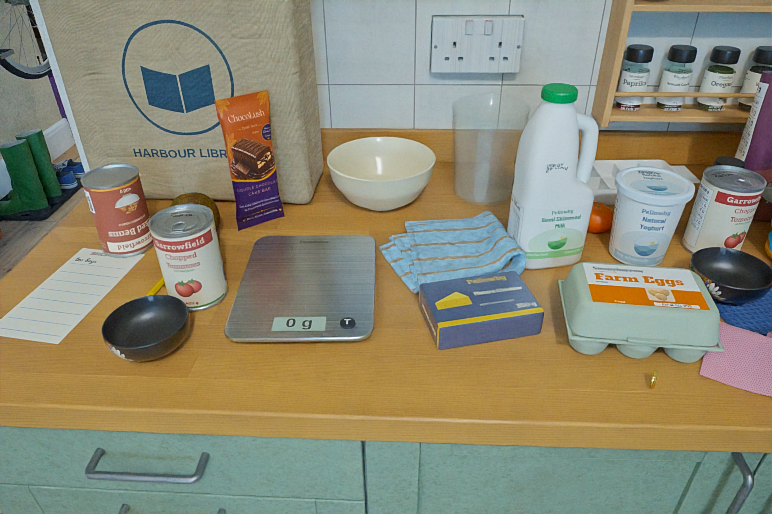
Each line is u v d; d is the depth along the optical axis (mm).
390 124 1028
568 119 653
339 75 983
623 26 850
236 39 777
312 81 893
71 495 728
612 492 675
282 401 575
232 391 587
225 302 711
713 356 606
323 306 673
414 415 557
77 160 3350
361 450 645
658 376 595
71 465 691
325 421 562
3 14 2930
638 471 651
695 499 662
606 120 932
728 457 618
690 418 548
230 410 566
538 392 579
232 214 899
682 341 582
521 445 567
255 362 622
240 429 576
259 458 662
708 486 647
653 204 697
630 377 594
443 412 560
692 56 888
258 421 568
